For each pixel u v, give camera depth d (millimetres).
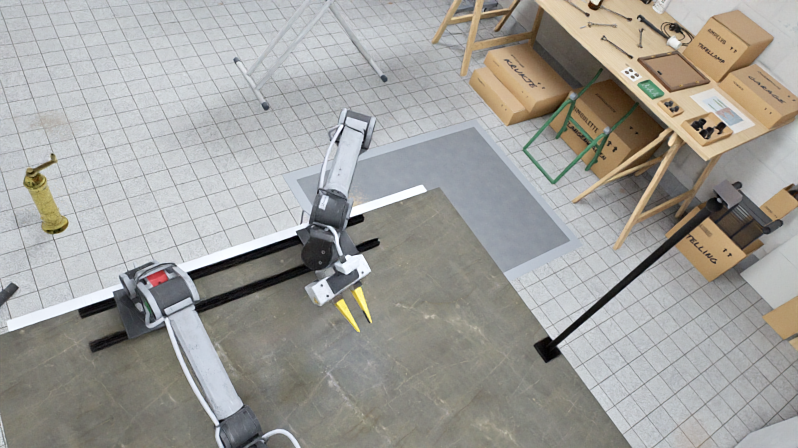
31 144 2370
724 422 2343
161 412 1205
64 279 2054
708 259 2775
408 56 3361
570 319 2478
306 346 1370
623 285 1211
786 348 2669
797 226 2641
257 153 2631
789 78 2473
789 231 2680
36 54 2680
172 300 954
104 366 1234
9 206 2176
